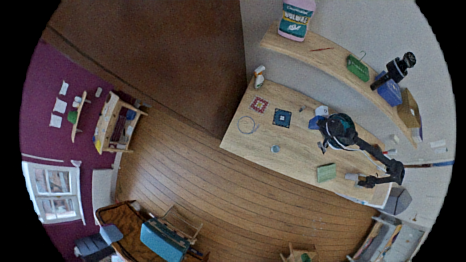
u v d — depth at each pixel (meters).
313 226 1.256
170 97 0.346
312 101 0.868
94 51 0.083
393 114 0.270
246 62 0.858
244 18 0.477
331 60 0.348
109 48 0.110
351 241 1.000
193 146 1.678
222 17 0.359
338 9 0.211
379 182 0.434
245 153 0.847
